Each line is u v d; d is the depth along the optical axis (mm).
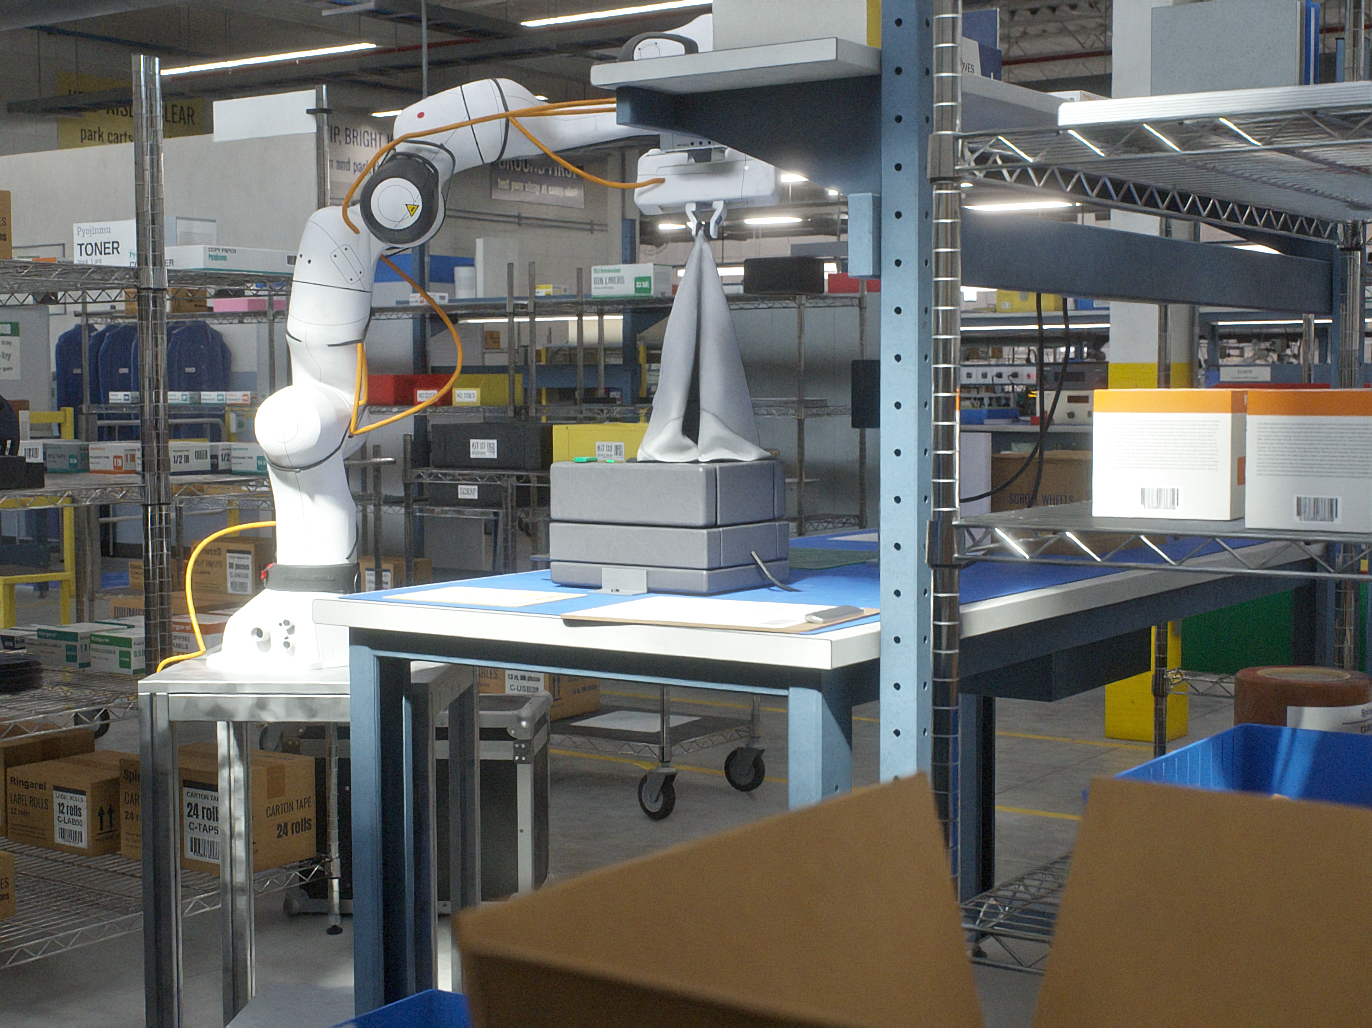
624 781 5826
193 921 4331
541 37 12234
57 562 13063
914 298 2166
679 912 539
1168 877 651
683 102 2344
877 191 2207
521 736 4299
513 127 2766
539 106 2656
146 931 2702
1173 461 1810
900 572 2194
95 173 13332
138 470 4116
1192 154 1653
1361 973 605
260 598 2822
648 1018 408
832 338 8315
